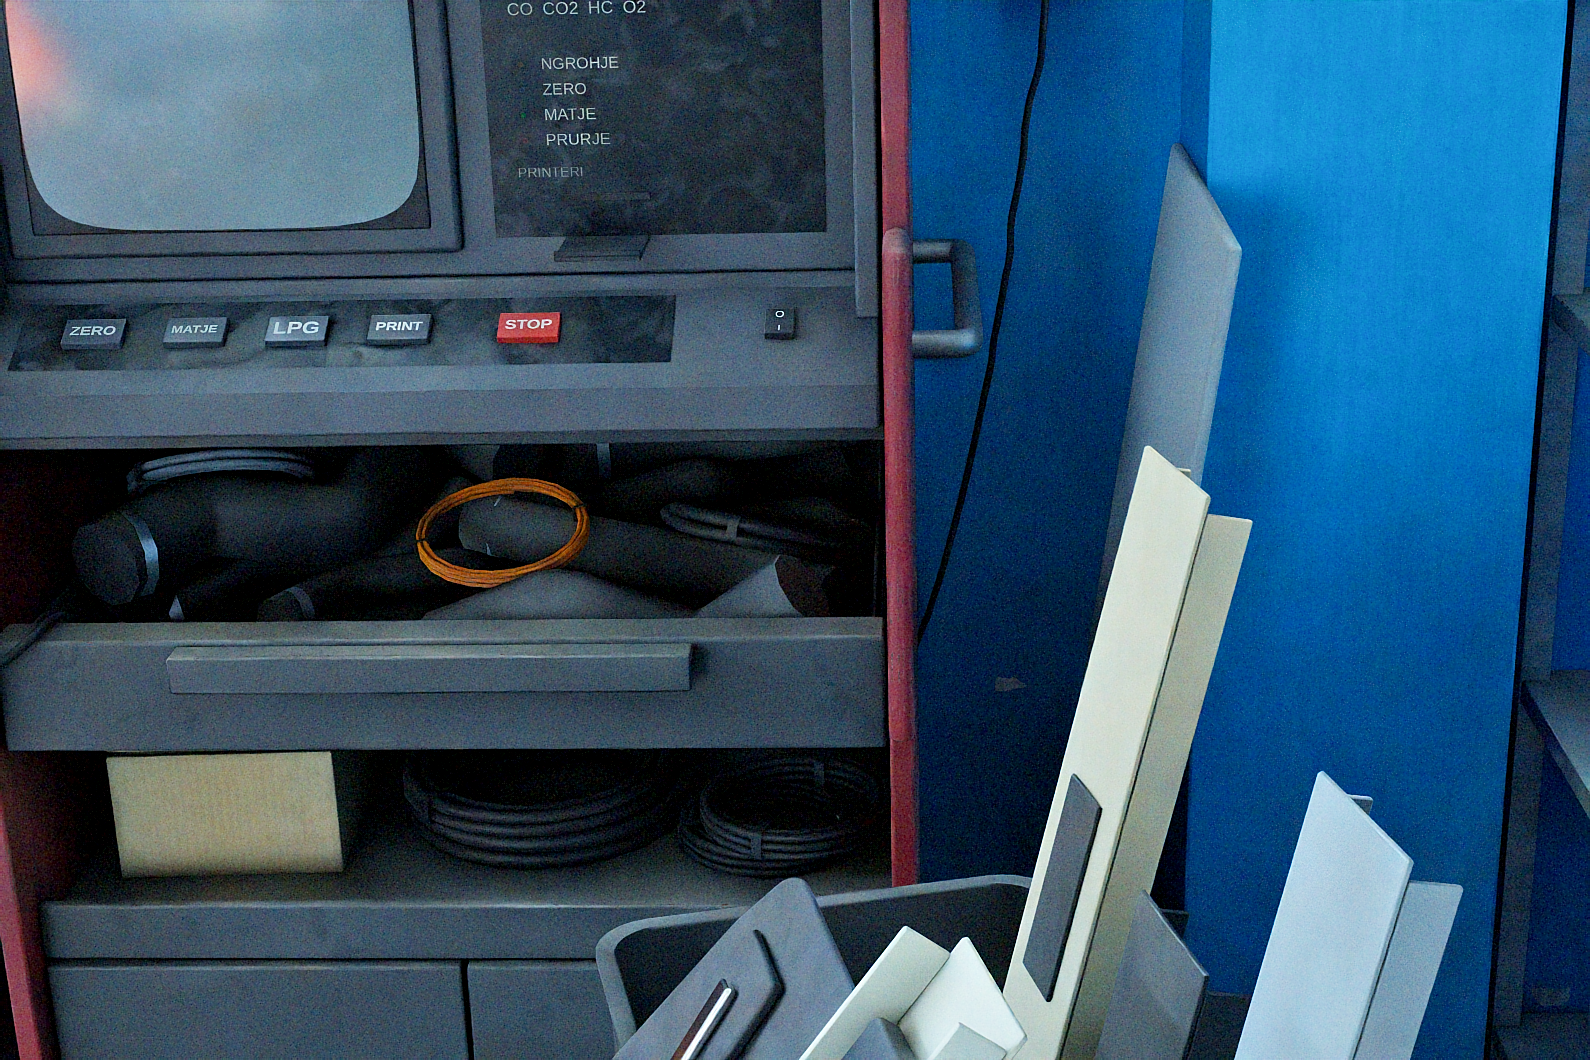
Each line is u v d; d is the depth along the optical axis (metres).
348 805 2.044
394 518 2.039
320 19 1.735
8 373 1.783
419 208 1.782
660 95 1.755
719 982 1.179
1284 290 2.106
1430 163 2.062
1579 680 2.397
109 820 2.108
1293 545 2.186
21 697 1.849
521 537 1.997
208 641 1.827
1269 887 2.305
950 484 2.415
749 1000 1.157
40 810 1.945
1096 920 1.281
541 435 1.787
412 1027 1.945
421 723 1.839
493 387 1.751
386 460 2.063
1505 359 2.117
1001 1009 0.974
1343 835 1.032
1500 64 2.031
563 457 2.180
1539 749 2.425
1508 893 2.482
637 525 2.003
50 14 1.745
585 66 1.751
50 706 1.851
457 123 1.771
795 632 1.807
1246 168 2.072
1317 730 2.247
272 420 1.767
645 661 1.784
